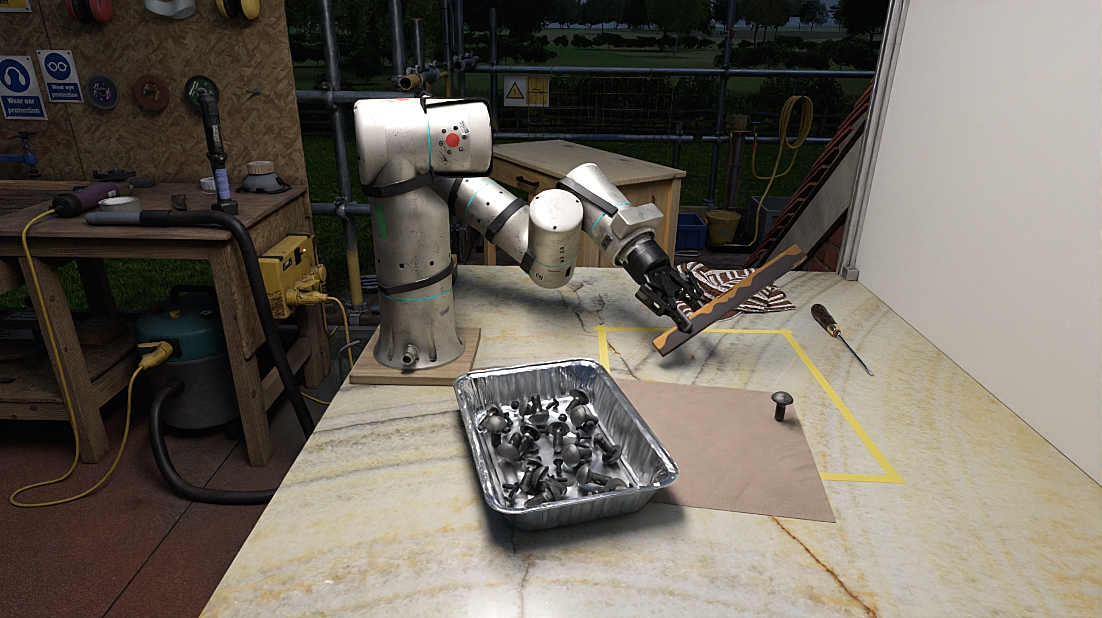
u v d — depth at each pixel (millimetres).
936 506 812
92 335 2359
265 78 2217
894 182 1390
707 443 929
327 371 2669
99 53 2196
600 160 2410
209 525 1875
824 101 24061
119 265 11116
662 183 2241
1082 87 895
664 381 1093
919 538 760
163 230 1811
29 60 2206
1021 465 892
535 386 1022
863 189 1502
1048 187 953
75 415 2059
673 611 660
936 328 1226
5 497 1975
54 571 1713
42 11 2148
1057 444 927
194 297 2273
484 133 986
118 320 2460
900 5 1352
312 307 2513
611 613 657
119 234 1790
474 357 1151
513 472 860
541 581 694
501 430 938
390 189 973
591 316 1338
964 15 1160
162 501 1970
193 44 2179
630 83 25402
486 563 716
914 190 1311
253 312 1995
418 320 1064
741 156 4388
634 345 1217
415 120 958
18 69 2218
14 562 1739
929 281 1252
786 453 909
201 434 2295
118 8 2140
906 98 1349
